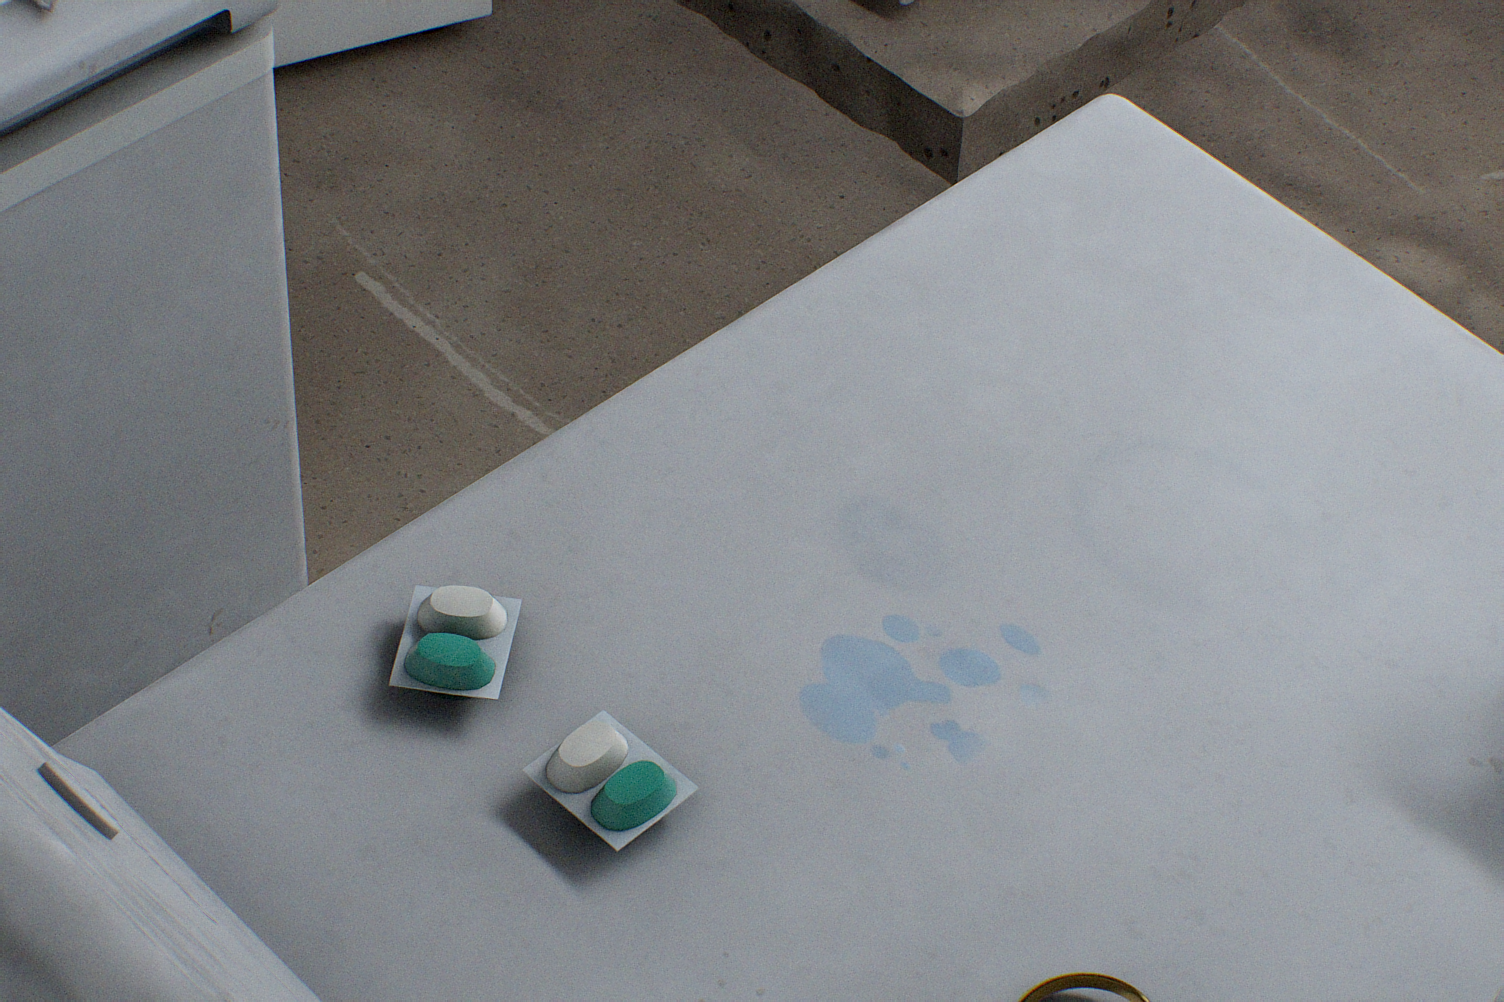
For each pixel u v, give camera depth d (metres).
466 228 2.616
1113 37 2.745
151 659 1.750
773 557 1.133
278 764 1.056
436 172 2.663
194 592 1.743
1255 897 1.038
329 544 2.365
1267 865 1.047
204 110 1.521
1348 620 1.125
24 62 1.422
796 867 1.038
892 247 1.250
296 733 1.066
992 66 2.688
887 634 1.109
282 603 1.109
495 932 1.014
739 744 1.073
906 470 1.166
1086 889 1.037
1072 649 1.109
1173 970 1.016
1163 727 1.087
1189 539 1.149
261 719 1.069
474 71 2.758
